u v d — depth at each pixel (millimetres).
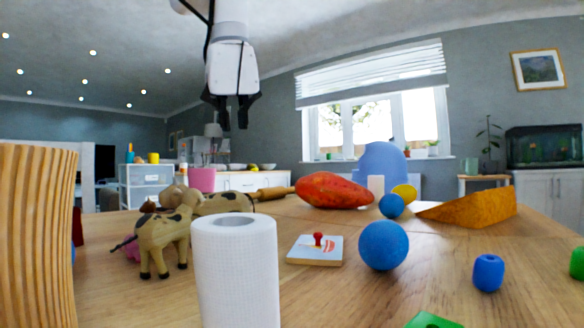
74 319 63
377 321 119
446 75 1891
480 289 128
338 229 344
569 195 1026
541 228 220
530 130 1266
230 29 365
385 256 174
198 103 4795
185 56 2726
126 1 1495
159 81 3477
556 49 1249
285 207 550
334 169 2753
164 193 254
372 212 459
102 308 110
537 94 1428
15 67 1892
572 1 1014
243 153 3779
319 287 169
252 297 91
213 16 357
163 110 5390
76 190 3722
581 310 67
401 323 113
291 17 2059
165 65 2913
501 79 1637
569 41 1164
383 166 1547
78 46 1960
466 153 1866
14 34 1315
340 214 455
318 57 2898
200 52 2667
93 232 264
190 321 117
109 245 226
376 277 179
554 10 1194
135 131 5239
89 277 145
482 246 210
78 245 203
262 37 2430
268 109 3453
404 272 182
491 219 282
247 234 92
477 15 1669
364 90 2425
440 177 2016
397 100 2469
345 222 387
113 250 146
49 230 54
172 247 249
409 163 2214
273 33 2354
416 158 2131
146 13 1727
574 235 167
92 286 133
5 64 1728
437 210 349
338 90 2623
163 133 5905
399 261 176
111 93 3720
